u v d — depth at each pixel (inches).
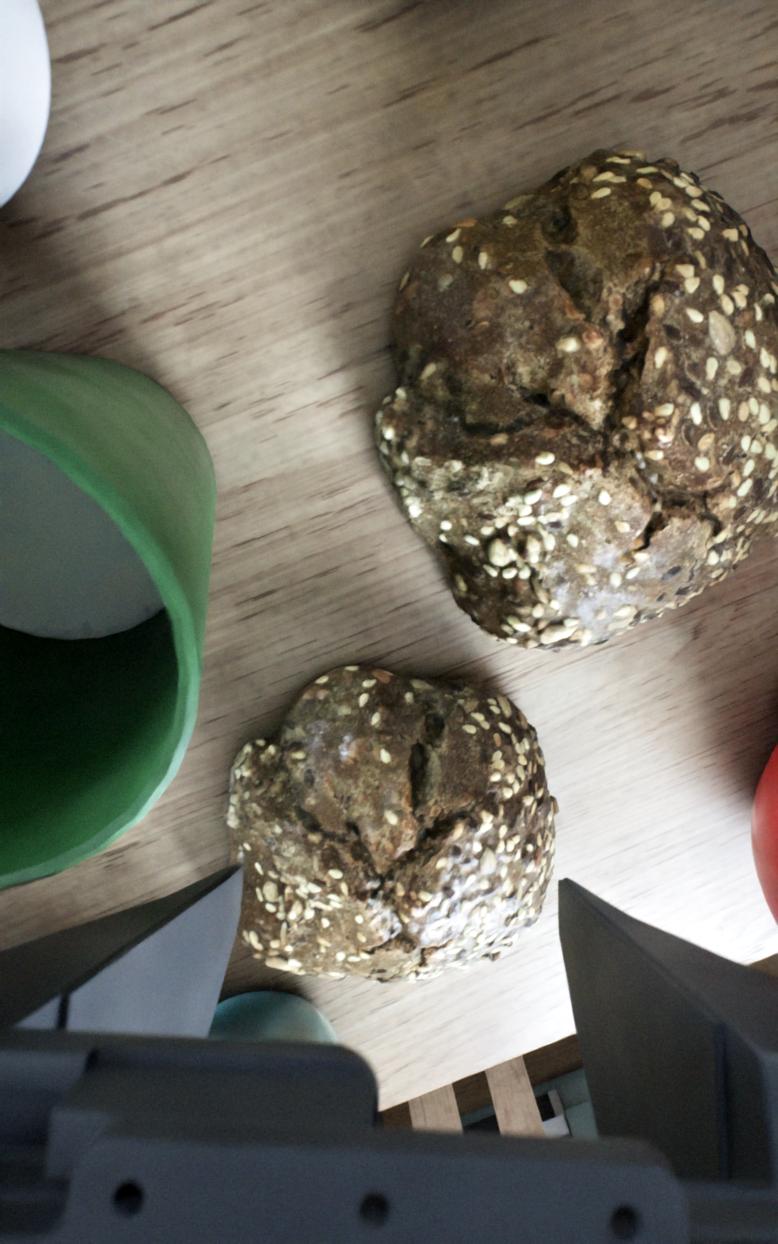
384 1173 2.05
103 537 5.34
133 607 5.62
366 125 5.50
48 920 8.40
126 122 5.23
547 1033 11.17
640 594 6.39
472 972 10.20
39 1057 2.53
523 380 5.41
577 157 5.85
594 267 5.11
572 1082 63.24
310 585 7.11
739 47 5.71
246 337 6.01
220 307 5.87
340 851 7.02
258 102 5.32
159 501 3.32
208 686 7.41
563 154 5.83
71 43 4.98
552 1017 11.01
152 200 5.47
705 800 9.49
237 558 6.85
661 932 4.29
